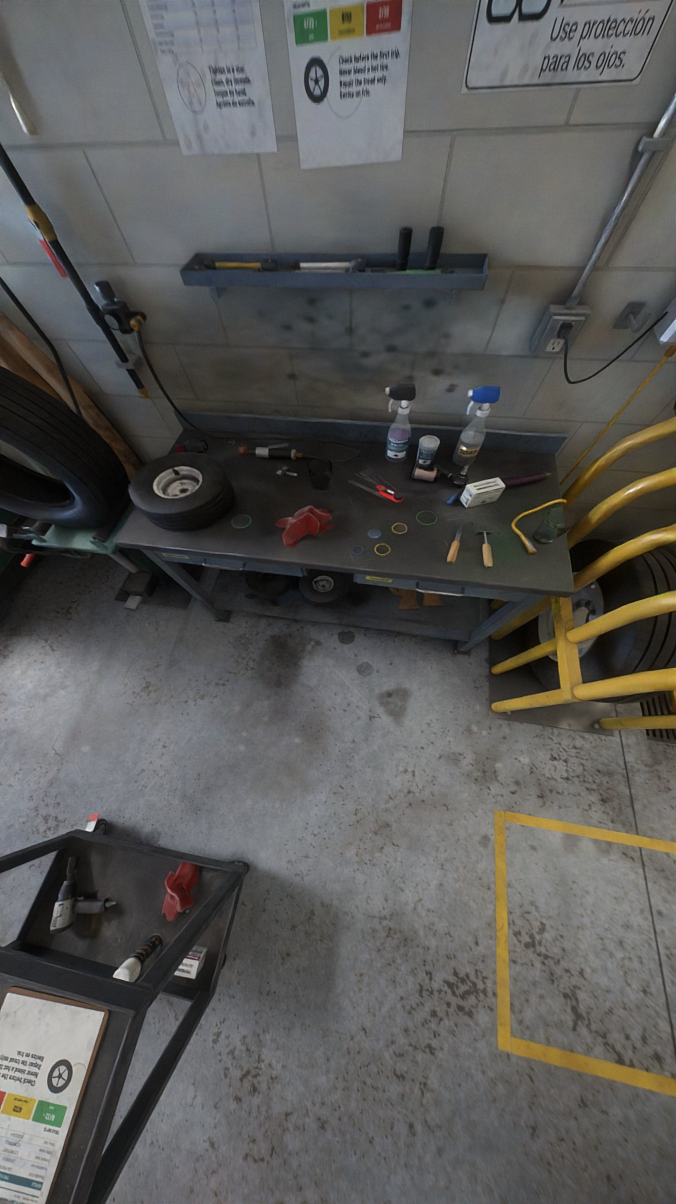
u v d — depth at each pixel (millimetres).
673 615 1048
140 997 659
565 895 1325
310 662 1814
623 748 1555
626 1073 1111
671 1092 1089
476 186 699
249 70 615
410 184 711
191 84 638
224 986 1250
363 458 1263
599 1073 1114
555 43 548
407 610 1695
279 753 1612
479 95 602
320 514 1110
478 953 1260
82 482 1106
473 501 1099
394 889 1358
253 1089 1132
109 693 1786
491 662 1764
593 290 821
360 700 1710
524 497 1138
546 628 1646
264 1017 1209
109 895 1280
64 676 1841
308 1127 1090
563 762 1540
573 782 1501
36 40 621
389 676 1760
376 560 1047
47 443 980
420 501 1151
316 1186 1037
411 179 704
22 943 1180
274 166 717
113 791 1568
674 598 796
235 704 1729
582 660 1289
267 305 960
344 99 627
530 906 1315
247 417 1290
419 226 766
